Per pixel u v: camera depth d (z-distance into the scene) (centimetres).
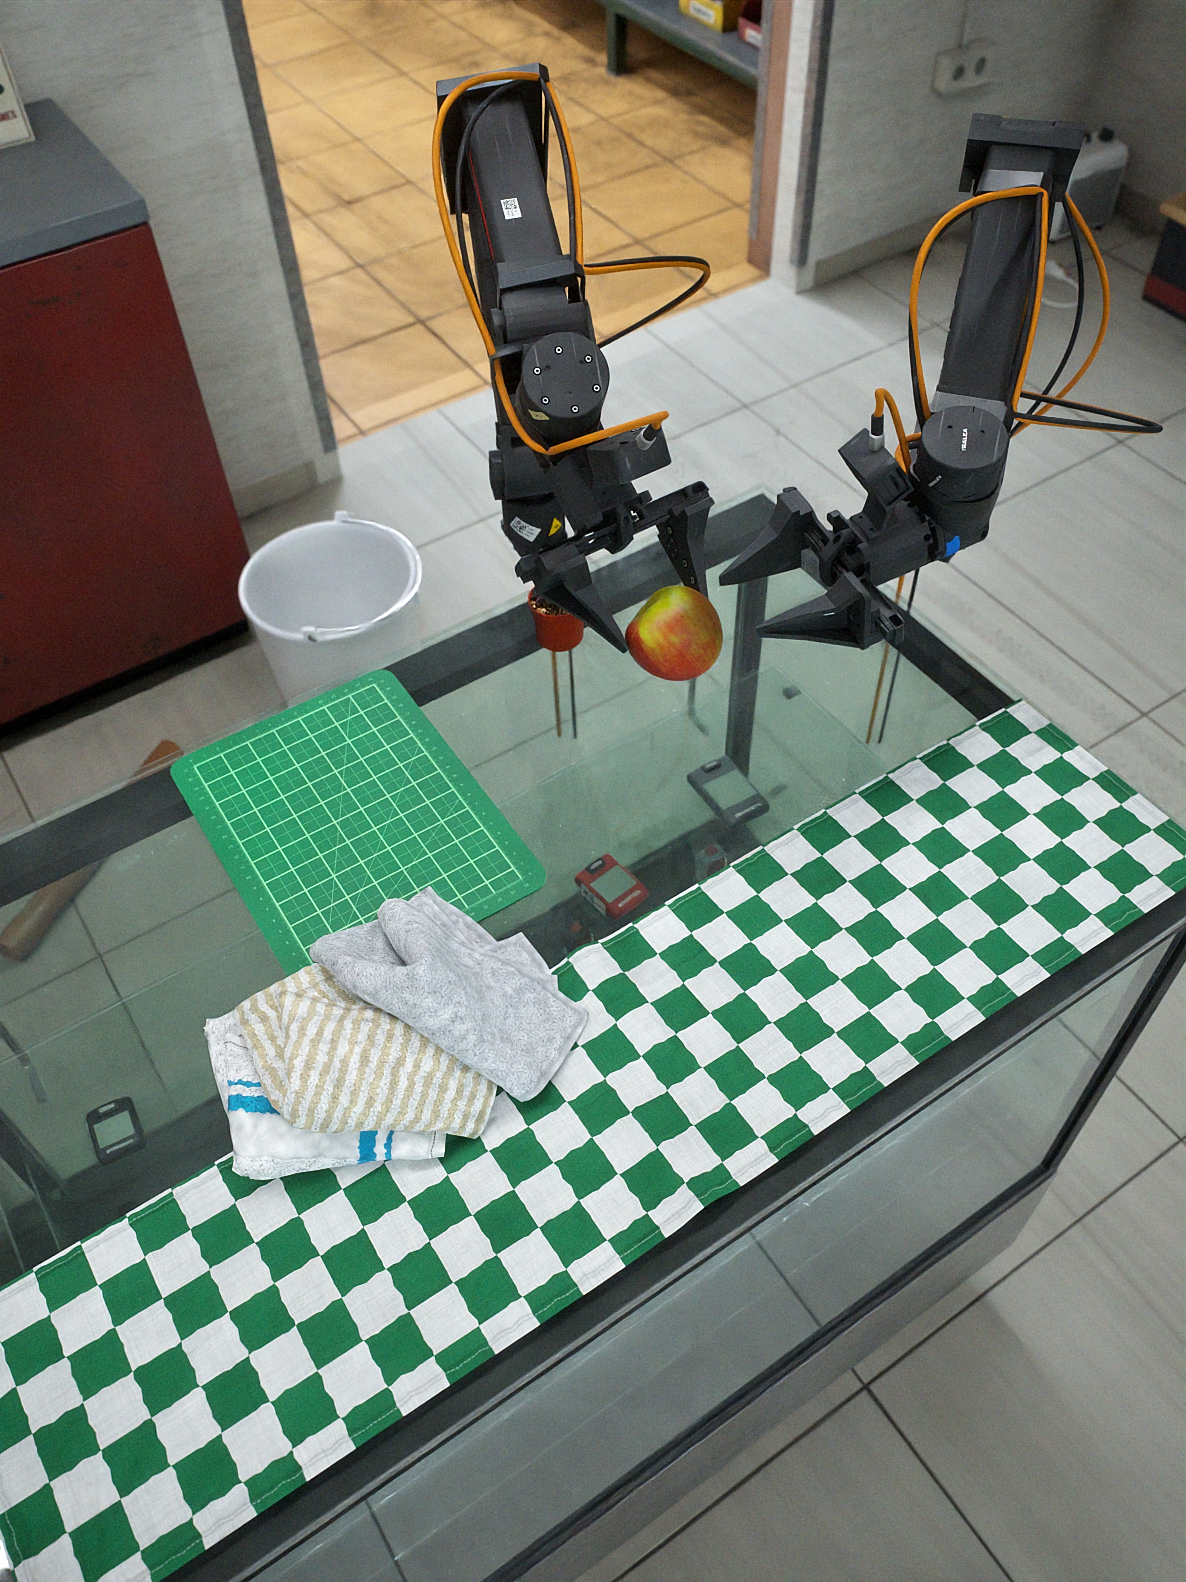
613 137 392.5
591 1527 129.0
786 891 104.1
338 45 442.0
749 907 103.3
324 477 287.9
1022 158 99.2
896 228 338.8
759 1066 94.4
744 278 338.9
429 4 462.7
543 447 95.1
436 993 89.1
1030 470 284.9
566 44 437.3
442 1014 89.3
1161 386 303.5
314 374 269.3
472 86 97.0
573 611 98.9
